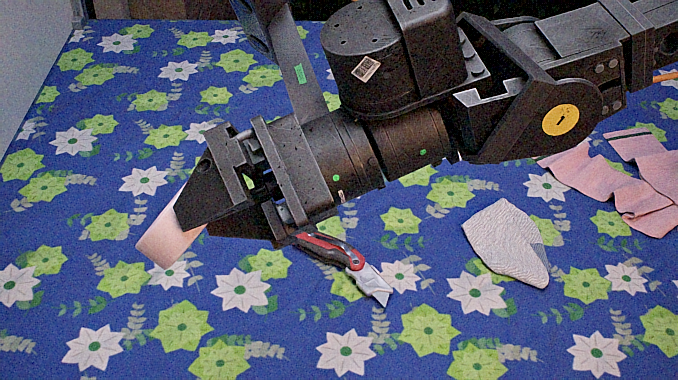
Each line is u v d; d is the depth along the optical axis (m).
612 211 0.974
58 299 0.853
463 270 0.894
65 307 0.844
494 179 1.020
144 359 0.793
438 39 0.398
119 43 1.280
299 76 0.468
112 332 0.819
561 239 0.935
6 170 1.024
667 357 0.800
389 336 0.820
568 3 2.799
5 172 1.021
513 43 0.442
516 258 0.894
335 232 0.940
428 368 0.789
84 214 0.959
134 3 1.912
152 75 1.205
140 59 1.242
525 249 0.912
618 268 0.898
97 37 1.295
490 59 0.463
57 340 0.809
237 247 0.919
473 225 0.936
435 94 0.422
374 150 0.490
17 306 0.844
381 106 0.422
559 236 0.939
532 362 0.795
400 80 0.412
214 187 0.410
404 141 0.444
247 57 1.249
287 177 0.417
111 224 0.946
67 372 0.778
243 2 0.448
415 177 1.021
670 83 1.207
